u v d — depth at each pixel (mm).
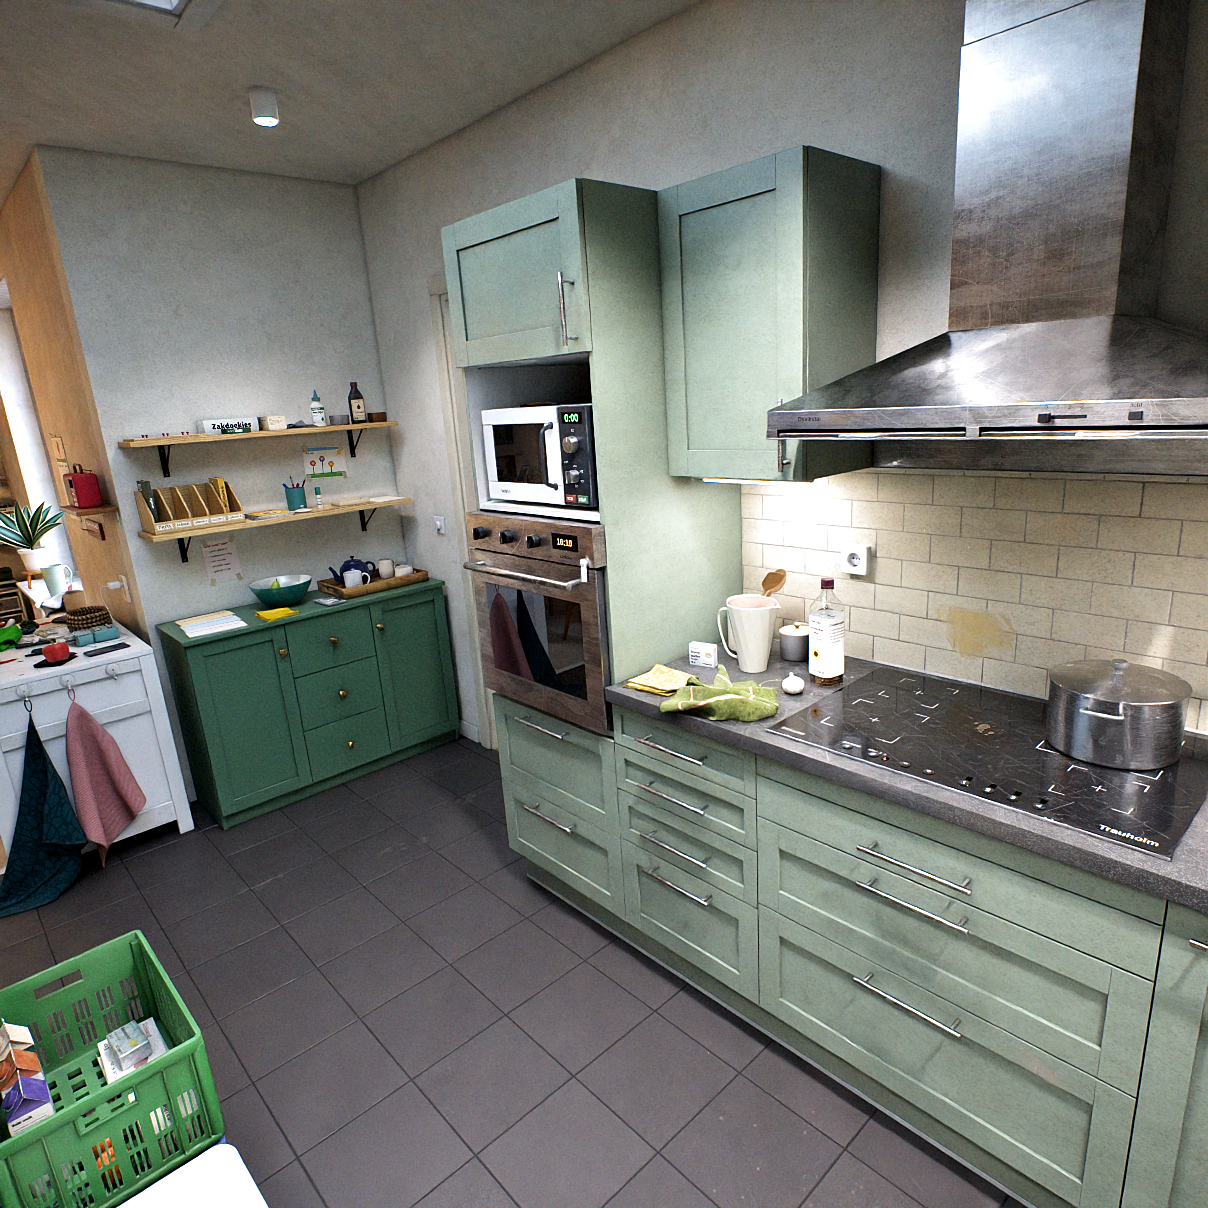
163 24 2019
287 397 3580
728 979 2045
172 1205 1376
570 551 2082
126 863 3091
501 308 2112
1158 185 1426
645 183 2398
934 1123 1737
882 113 1838
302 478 3684
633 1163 1754
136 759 3135
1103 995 1336
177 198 3163
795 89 1980
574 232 1834
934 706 1845
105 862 3108
